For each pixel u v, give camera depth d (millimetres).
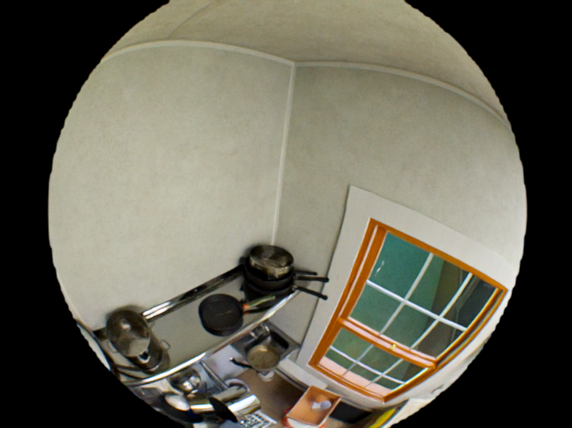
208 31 403
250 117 794
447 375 574
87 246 435
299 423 928
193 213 766
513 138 258
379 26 277
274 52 682
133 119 455
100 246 484
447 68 324
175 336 674
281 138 976
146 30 236
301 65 802
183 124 599
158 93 481
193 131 638
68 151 284
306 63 783
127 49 289
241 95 716
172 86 505
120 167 481
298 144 951
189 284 865
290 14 312
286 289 985
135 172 530
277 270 936
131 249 594
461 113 455
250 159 886
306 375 1452
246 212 991
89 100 281
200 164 713
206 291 941
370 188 785
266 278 952
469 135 461
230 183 854
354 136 767
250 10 289
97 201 444
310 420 949
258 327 1374
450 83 425
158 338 632
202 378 943
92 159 387
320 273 1075
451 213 585
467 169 504
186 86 541
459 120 472
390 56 459
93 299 462
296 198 1048
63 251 325
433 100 516
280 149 1001
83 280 420
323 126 842
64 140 242
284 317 1418
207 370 1001
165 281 754
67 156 286
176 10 195
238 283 1028
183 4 174
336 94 756
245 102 744
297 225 1091
